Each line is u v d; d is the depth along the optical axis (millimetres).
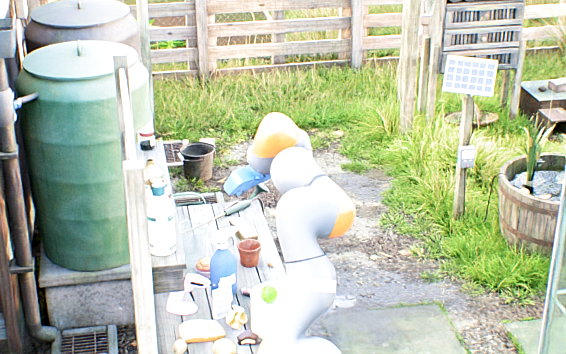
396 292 4679
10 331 4053
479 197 5414
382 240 5151
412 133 6082
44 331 4192
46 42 4546
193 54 7009
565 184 3242
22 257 3997
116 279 4279
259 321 2980
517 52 6282
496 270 4730
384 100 6962
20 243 3966
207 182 5805
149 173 3286
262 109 6714
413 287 4721
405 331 4376
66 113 3884
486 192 5613
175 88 7207
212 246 3534
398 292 4674
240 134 6457
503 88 6619
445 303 4585
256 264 3400
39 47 4580
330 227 2477
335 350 2431
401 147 6072
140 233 2645
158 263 2781
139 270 2697
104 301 4351
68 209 4100
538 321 4449
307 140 2835
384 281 4772
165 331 3040
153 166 3296
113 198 4108
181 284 2810
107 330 4348
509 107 6877
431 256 4996
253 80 7332
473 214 5357
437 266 4904
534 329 4390
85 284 4291
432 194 5507
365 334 4355
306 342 2418
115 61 3431
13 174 3826
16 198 3875
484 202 5393
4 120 3706
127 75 3464
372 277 4806
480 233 5107
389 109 6606
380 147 6252
